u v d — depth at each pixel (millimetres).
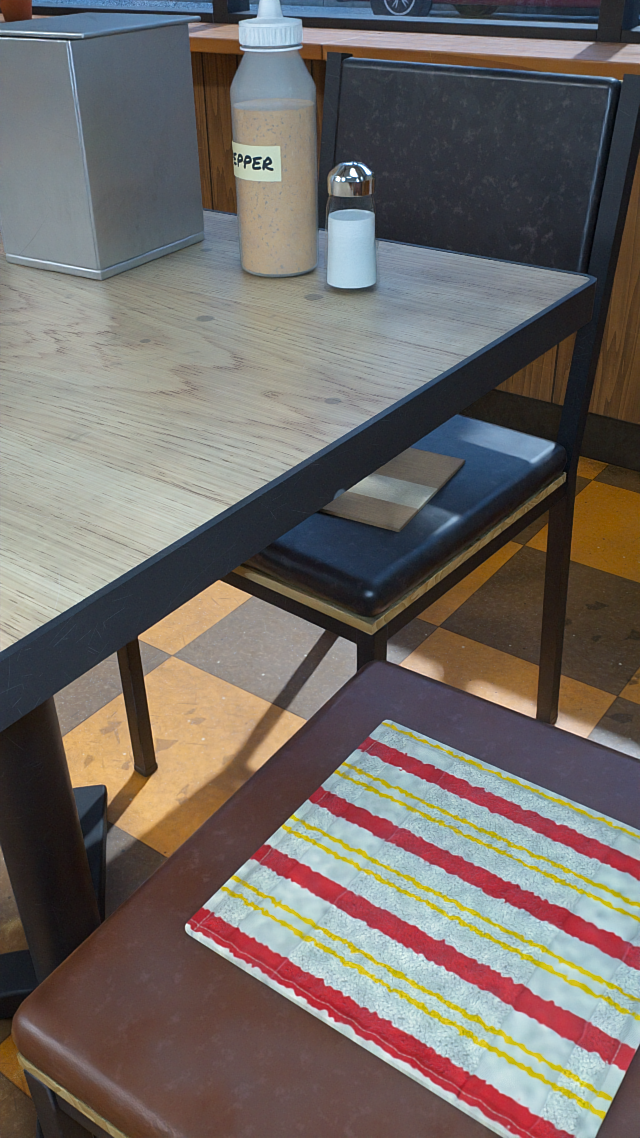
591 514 1951
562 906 623
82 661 422
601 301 1102
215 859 665
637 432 2053
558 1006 566
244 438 542
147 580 440
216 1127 518
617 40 1783
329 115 1245
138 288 762
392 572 951
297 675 1562
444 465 1115
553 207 1094
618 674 1547
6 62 727
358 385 599
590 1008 565
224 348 654
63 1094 581
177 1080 539
